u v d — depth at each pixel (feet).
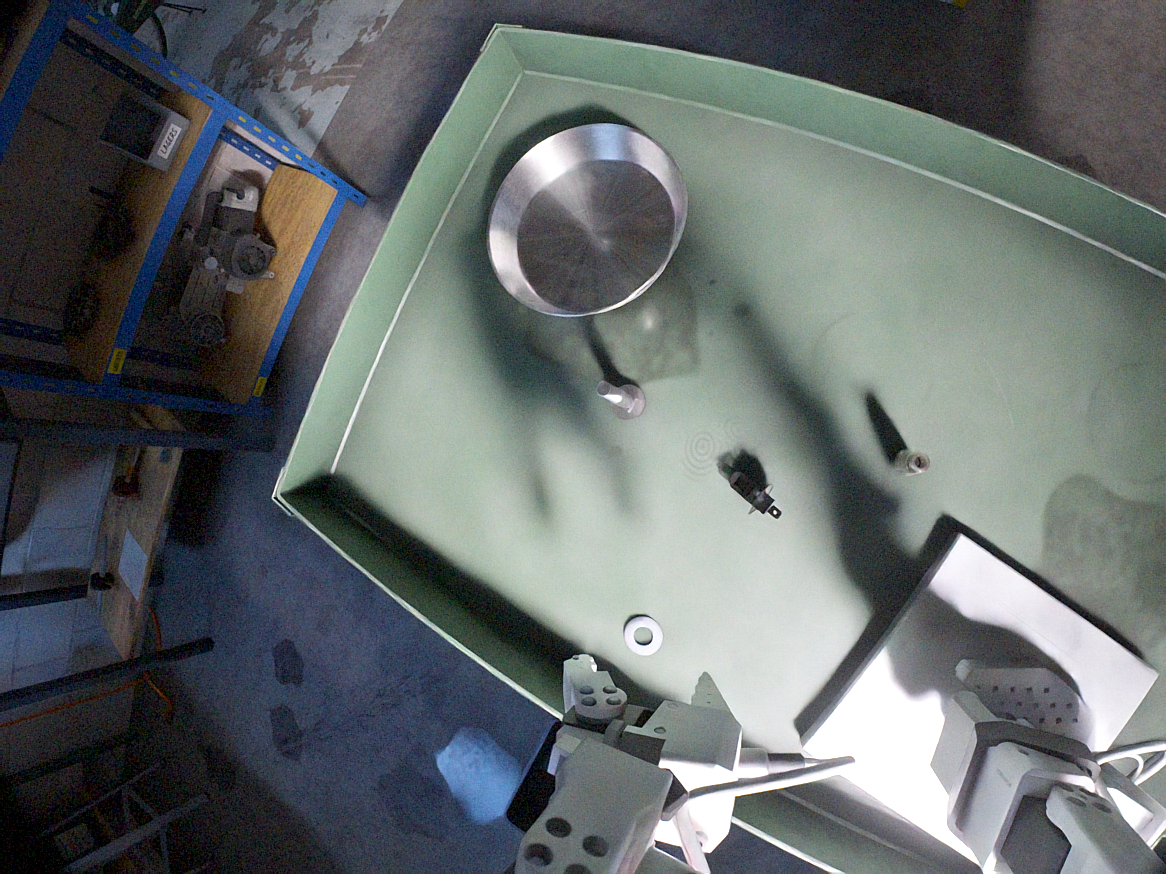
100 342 3.256
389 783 4.101
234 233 4.023
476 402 1.194
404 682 4.154
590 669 0.746
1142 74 2.839
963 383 0.887
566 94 1.228
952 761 0.632
